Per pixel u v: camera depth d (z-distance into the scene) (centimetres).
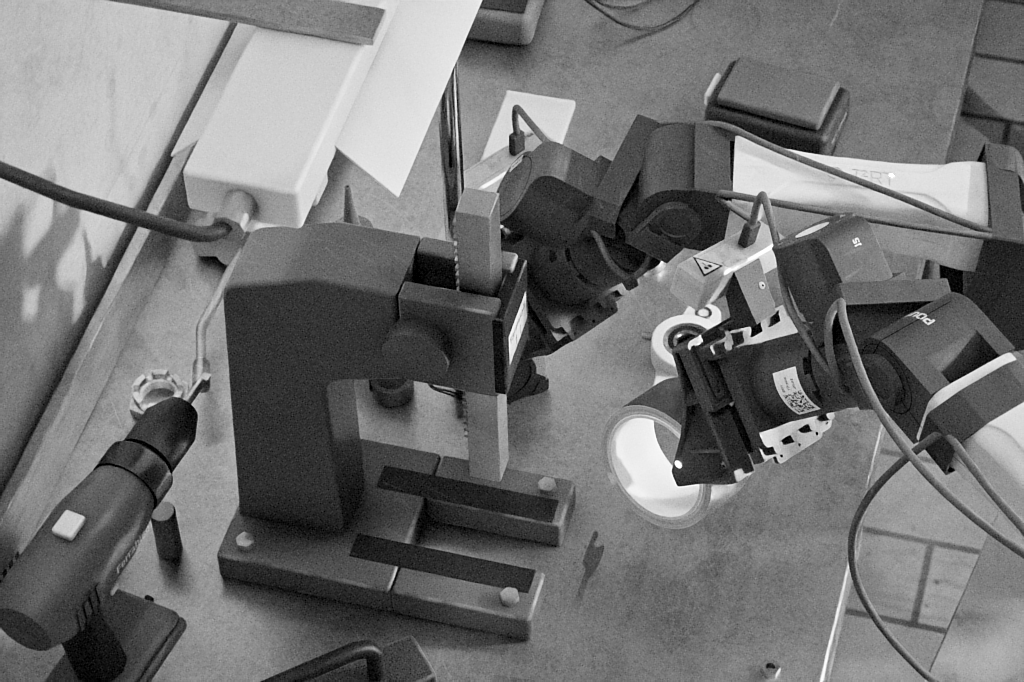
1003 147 187.7
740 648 199.9
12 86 193.3
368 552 202.6
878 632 309.5
